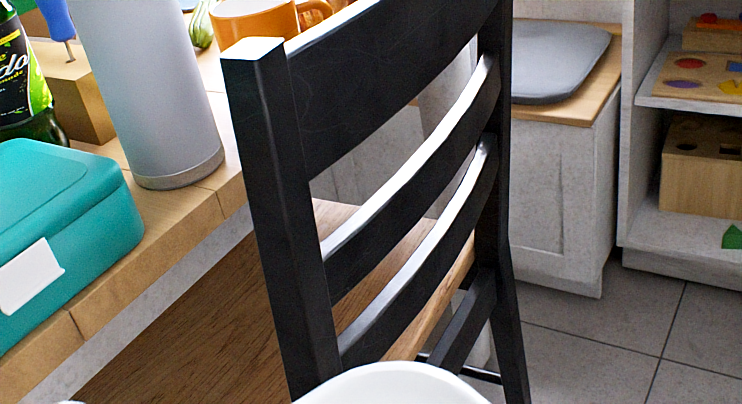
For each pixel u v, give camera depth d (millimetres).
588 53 1295
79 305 465
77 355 536
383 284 884
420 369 352
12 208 453
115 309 492
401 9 479
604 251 1391
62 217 448
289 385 535
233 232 668
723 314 1334
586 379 1263
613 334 1343
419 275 622
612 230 1422
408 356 783
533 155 1277
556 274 1394
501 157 815
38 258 430
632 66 1190
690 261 1397
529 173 1303
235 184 578
